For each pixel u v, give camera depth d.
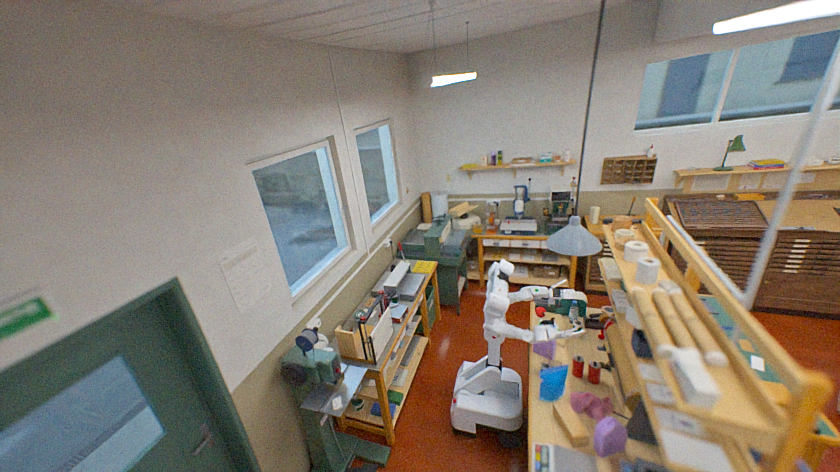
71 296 1.444
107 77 1.532
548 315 2.999
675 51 3.778
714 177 4.104
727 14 2.329
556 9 3.113
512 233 4.589
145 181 1.662
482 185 5.066
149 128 1.675
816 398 1.117
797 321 3.898
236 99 2.112
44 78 1.364
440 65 4.585
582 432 1.966
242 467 2.414
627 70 3.961
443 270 4.342
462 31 3.392
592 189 4.581
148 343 1.889
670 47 3.778
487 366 2.863
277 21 2.017
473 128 4.768
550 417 2.155
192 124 1.862
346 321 3.416
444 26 2.900
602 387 2.310
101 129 1.512
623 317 2.164
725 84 3.833
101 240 1.520
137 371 1.849
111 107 1.543
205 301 1.962
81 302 1.473
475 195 5.171
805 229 3.583
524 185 4.578
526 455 2.858
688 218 3.973
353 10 1.946
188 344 1.975
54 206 1.389
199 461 2.220
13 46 1.299
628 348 1.939
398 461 2.932
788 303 3.909
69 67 1.426
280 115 2.455
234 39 2.102
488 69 4.408
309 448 2.953
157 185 1.709
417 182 5.325
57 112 1.394
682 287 1.890
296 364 2.334
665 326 1.652
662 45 3.791
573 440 1.962
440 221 4.308
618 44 3.897
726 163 4.031
